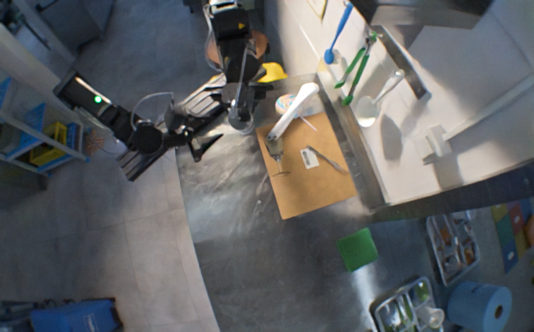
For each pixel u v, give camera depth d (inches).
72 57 82.26
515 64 7.76
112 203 64.10
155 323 53.29
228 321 25.67
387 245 29.09
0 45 24.81
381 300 26.64
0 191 44.77
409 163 21.80
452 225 28.98
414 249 28.84
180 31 87.24
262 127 33.91
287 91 36.16
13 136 41.43
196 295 57.01
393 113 22.28
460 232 29.45
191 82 78.20
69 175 66.29
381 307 25.33
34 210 61.09
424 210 18.23
